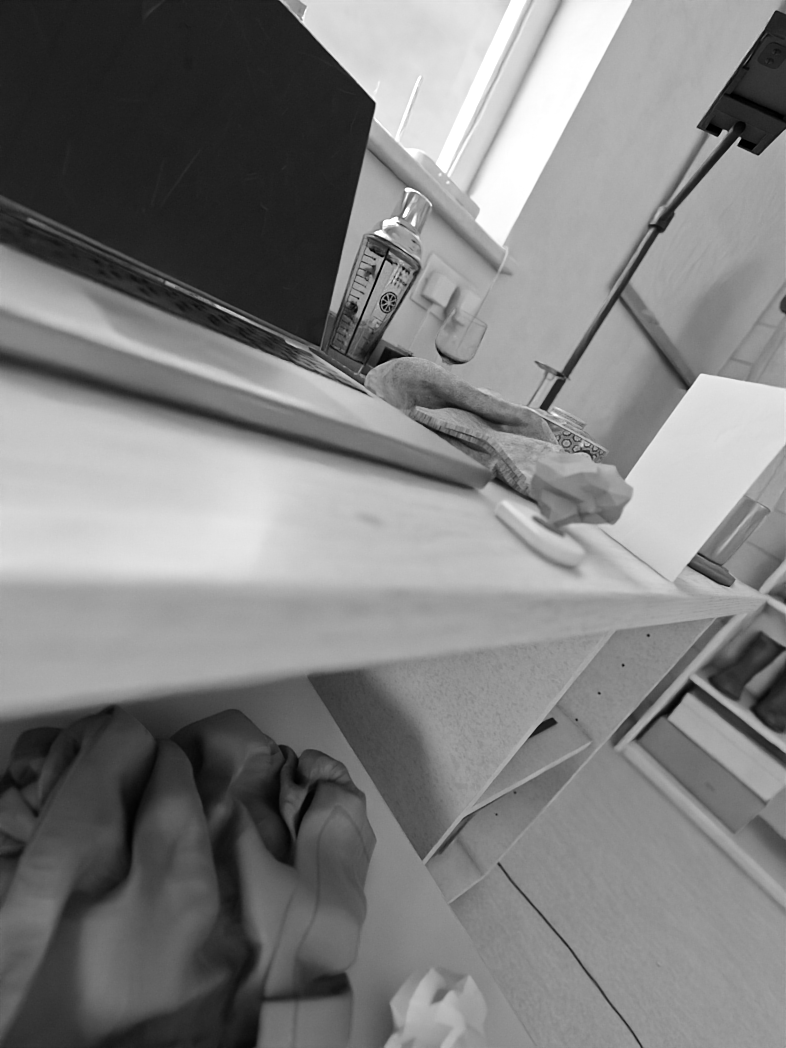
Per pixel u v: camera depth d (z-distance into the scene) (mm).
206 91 312
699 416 376
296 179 368
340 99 377
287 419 183
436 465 254
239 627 94
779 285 1666
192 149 315
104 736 276
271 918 254
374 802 412
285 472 157
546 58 912
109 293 202
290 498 139
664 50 896
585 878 1062
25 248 193
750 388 346
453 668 486
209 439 150
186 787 279
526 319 1091
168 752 299
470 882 874
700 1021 891
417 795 501
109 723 284
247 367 202
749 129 552
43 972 206
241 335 283
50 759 266
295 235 379
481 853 908
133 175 296
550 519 288
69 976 208
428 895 362
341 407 229
